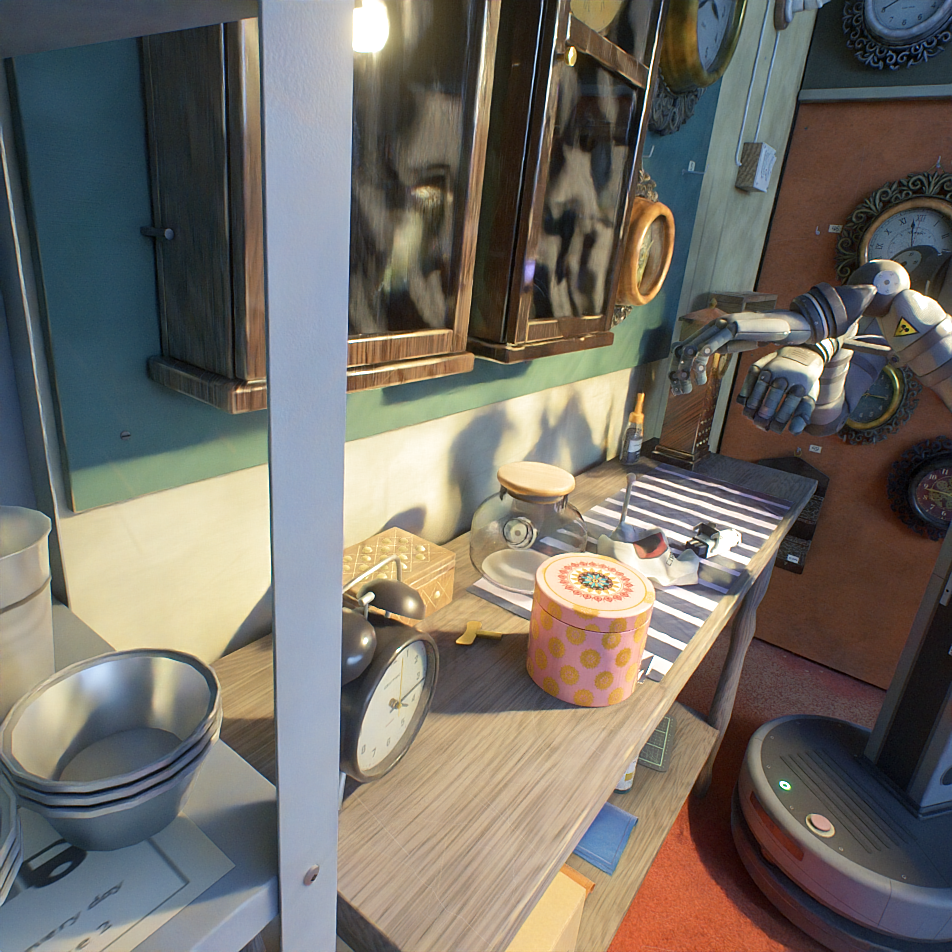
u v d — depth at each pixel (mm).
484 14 488
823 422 1042
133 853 272
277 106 172
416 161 565
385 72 539
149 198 430
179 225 413
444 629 654
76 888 256
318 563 234
